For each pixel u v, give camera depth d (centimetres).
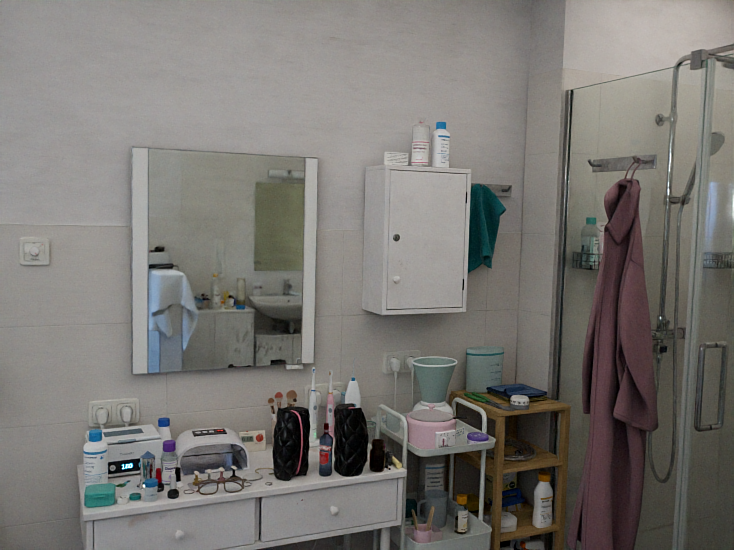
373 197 245.8
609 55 267.6
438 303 249.1
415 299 245.3
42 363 214.5
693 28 283.5
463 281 252.1
